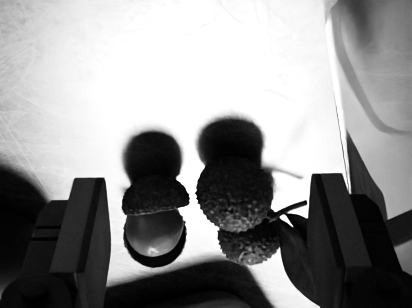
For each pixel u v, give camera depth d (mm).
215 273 465
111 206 409
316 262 167
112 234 428
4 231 379
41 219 162
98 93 345
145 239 373
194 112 358
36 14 309
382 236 156
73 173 386
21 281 136
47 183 391
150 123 362
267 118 364
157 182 374
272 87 349
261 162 389
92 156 377
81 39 321
